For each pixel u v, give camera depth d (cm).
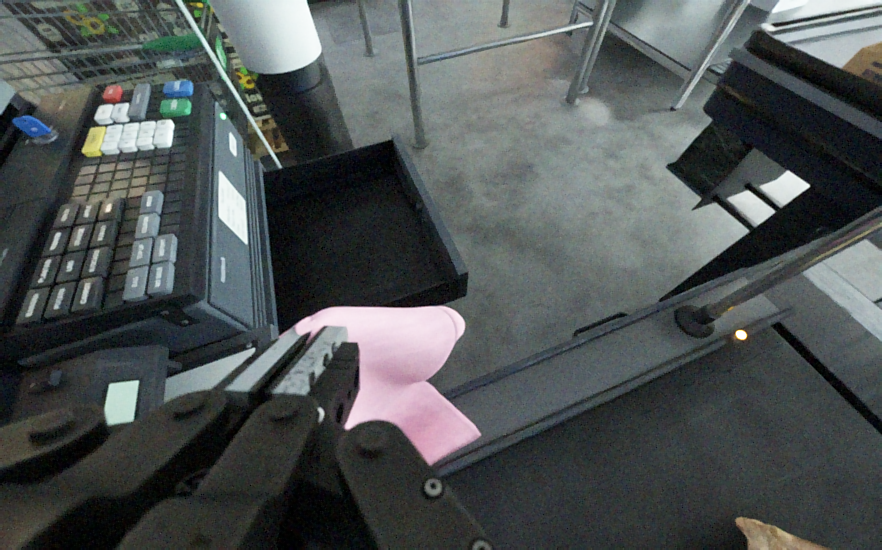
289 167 65.8
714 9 223.6
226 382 7.3
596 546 26.0
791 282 38.4
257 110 155.2
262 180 61.4
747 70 71.4
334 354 8.8
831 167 64.1
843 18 72.4
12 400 32.1
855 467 28.3
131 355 28.4
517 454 29.7
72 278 28.4
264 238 52.5
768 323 32.5
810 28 72.3
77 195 34.7
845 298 37.0
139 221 32.7
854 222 20.5
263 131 178.7
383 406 24.9
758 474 28.2
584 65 187.2
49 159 36.7
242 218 46.2
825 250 22.1
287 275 60.5
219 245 37.1
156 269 29.7
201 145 41.8
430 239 59.4
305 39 86.5
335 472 5.2
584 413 31.4
